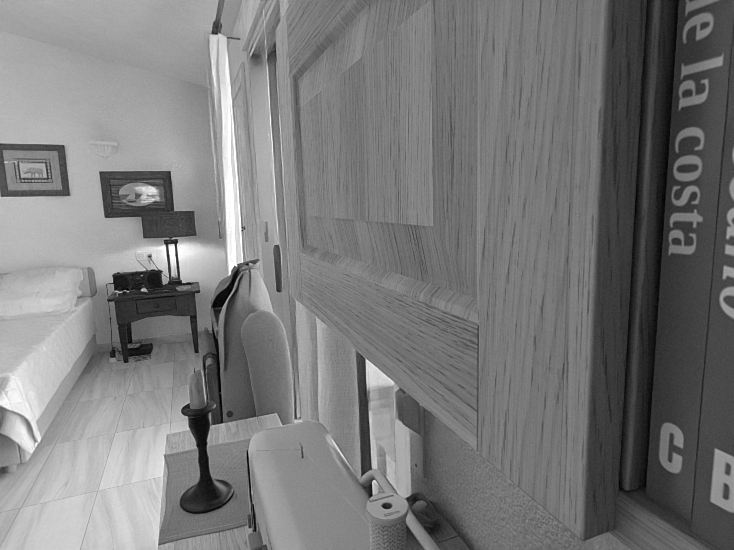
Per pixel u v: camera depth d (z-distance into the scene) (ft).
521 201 0.638
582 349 0.560
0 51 12.193
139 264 14.073
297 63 1.697
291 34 1.738
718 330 0.480
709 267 0.495
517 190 0.644
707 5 0.474
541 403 0.637
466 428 0.826
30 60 12.446
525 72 0.609
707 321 0.502
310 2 1.476
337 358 2.549
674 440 0.550
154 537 6.095
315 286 1.739
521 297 0.656
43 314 11.176
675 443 0.549
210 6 8.475
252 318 3.966
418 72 0.879
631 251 0.549
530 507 1.974
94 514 6.594
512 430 0.702
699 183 0.497
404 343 1.040
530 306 0.640
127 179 13.569
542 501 0.653
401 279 1.065
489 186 0.701
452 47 0.787
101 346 13.973
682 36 0.500
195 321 13.422
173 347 14.216
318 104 1.505
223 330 3.951
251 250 9.737
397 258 1.086
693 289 0.513
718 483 0.494
